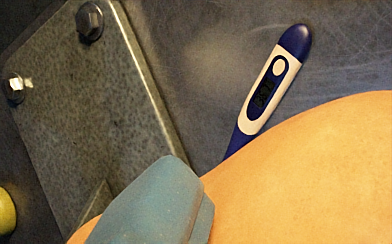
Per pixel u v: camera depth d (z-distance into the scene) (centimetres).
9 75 43.2
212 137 33.6
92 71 37.2
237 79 31.4
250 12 29.9
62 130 40.9
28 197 48.5
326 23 27.3
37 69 41.1
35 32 40.3
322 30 27.5
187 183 6.6
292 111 29.6
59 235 46.8
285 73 28.2
